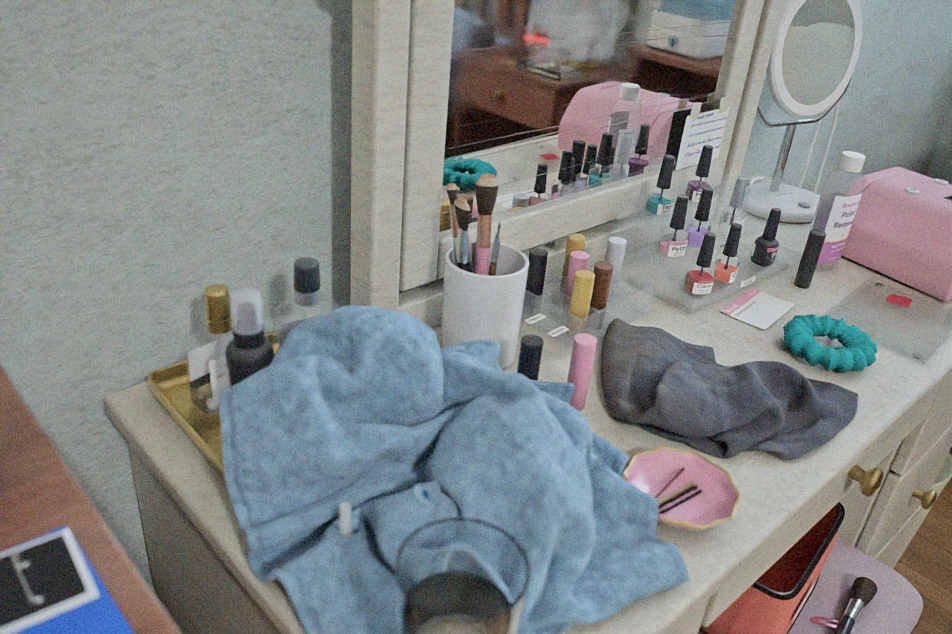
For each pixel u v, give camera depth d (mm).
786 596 813
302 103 722
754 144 1344
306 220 780
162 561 765
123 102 613
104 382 703
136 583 401
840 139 1585
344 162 782
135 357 714
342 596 505
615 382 743
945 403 1013
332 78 732
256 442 537
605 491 590
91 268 652
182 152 663
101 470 739
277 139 720
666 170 934
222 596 648
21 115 567
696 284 919
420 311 808
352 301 772
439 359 588
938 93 1874
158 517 727
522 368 696
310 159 753
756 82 1064
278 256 775
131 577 404
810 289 987
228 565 561
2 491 447
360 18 636
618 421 720
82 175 615
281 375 542
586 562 522
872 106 1628
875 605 958
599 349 824
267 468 535
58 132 590
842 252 1043
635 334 827
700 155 987
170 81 631
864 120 1630
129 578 403
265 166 723
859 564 1015
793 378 767
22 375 649
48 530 425
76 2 561
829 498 776
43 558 402
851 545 1053
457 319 743
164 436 652
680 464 656
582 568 518
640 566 548
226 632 671
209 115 666
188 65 636
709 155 980
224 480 613
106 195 635
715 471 644
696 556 585
